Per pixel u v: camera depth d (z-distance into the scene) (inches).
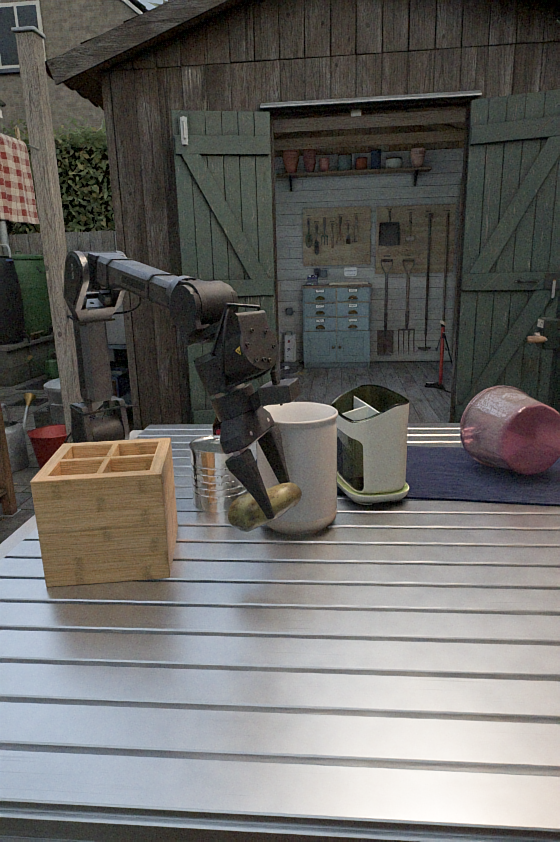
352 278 263.00
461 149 244.57
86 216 282.12
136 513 29.85
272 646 25.20
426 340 266.95
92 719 21.40
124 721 21.27
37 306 261.70
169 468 33.72
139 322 152.34
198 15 124.85
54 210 100.12
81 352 38.46
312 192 255.10
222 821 17.75
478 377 144.33
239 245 140.26
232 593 29.36
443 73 130.15
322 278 264.31
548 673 23.09
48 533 29.66
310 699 22.08
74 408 39.29
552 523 36.04
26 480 131.49
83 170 278.40
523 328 136.89
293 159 245.36
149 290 31.35
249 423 29.28
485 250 135.70
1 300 235.22
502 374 142.05
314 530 35.23
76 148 276.24
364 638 25.83
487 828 16.97
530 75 128.47
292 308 267.91
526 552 32.59
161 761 19.50
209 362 28.79
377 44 129.97
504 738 20.03
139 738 20.48
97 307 37.95
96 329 38.38
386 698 22.02
